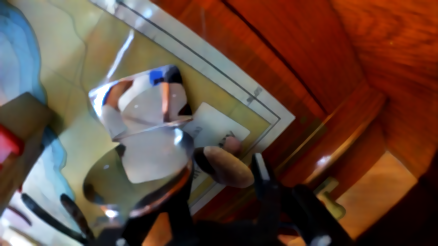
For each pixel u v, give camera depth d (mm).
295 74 151
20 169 70
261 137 170
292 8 111
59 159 130
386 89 146
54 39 81
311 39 127
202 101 136
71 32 84
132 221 77
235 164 118
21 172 73
